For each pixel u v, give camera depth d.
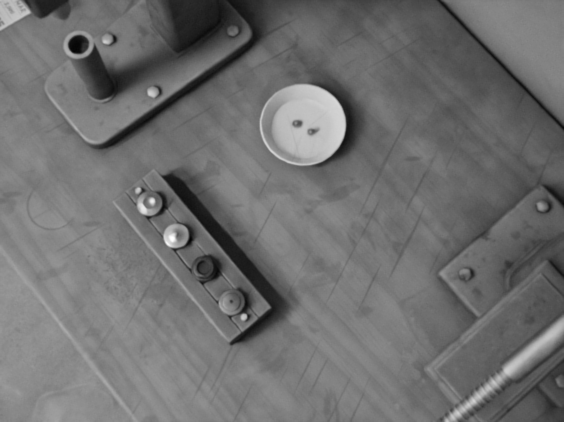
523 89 0.958
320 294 0.899
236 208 0.922
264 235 0.914
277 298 0.898
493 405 0.711
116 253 0.908
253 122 0.946
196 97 0.952
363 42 0.970
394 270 0.906
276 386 0.876
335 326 0.891
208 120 0.946
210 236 0.883
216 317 0.863
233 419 0.867
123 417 1.702
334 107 0.936
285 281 0.902
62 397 1.711
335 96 0.954
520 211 0.902
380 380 0.878
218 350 0.884
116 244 0.911
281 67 0.962
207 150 0.937
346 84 0.957
